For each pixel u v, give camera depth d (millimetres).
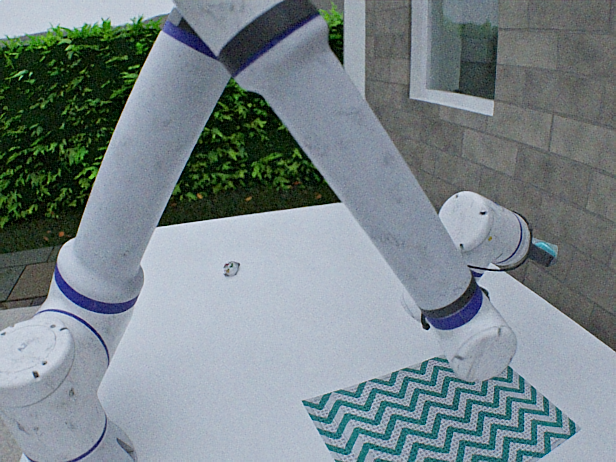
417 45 1919
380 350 903
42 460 458
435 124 1814
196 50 467
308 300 1102
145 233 587
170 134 512
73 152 3993
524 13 1169
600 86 960
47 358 454
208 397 770
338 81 389
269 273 1240
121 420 694
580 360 803
